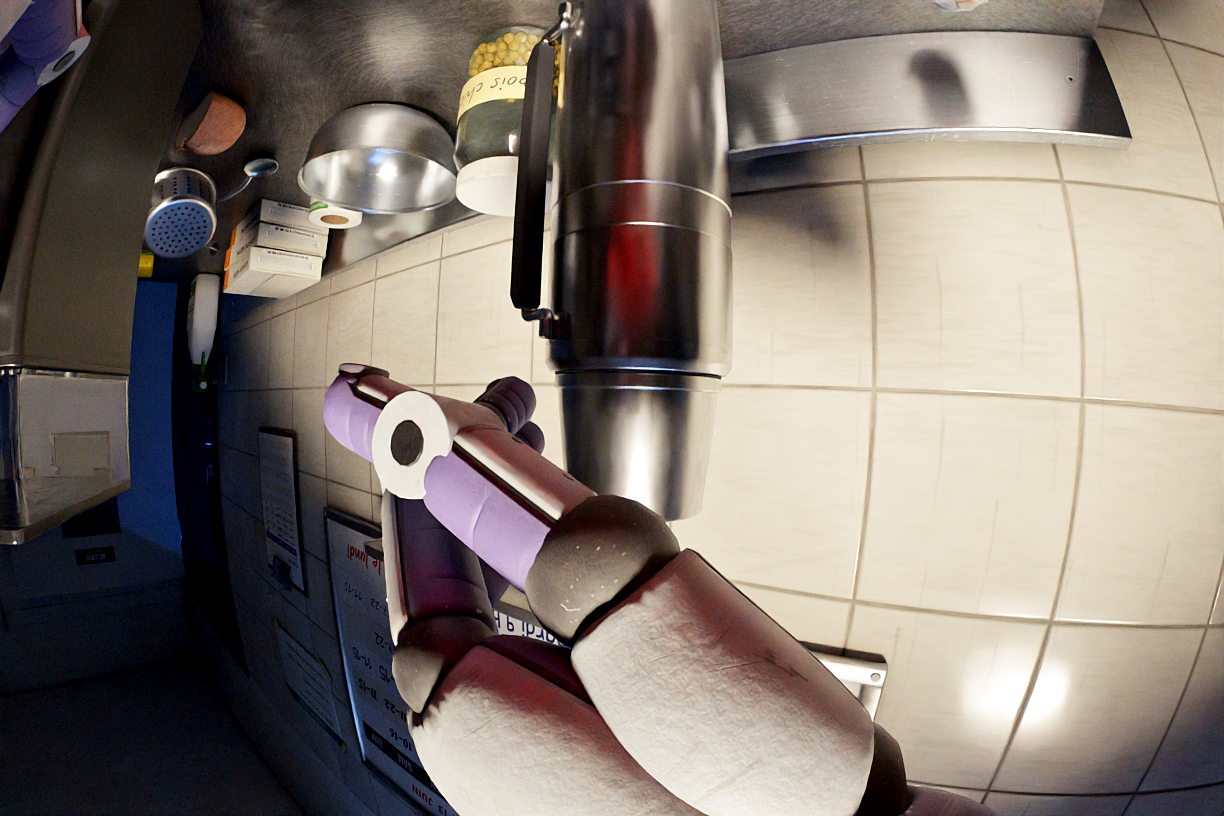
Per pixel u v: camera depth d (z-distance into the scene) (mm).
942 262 270
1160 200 163
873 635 305
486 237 503
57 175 104
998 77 203
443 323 546
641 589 62
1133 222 181
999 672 249
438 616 73
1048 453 236
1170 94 130
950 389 274
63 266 127
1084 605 215
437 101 378
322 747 912
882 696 298
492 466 75
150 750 1178
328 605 773
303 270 608
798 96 286
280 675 1017
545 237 457
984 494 262
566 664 64
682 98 209
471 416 85
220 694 1716
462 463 75
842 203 306
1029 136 204
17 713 898
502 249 490
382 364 622
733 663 55
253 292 660
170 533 1681
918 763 277
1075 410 223
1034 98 191
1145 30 123
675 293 214
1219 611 139
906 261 284
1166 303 173
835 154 304
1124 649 191
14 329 99
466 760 56
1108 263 199
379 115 339
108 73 113
